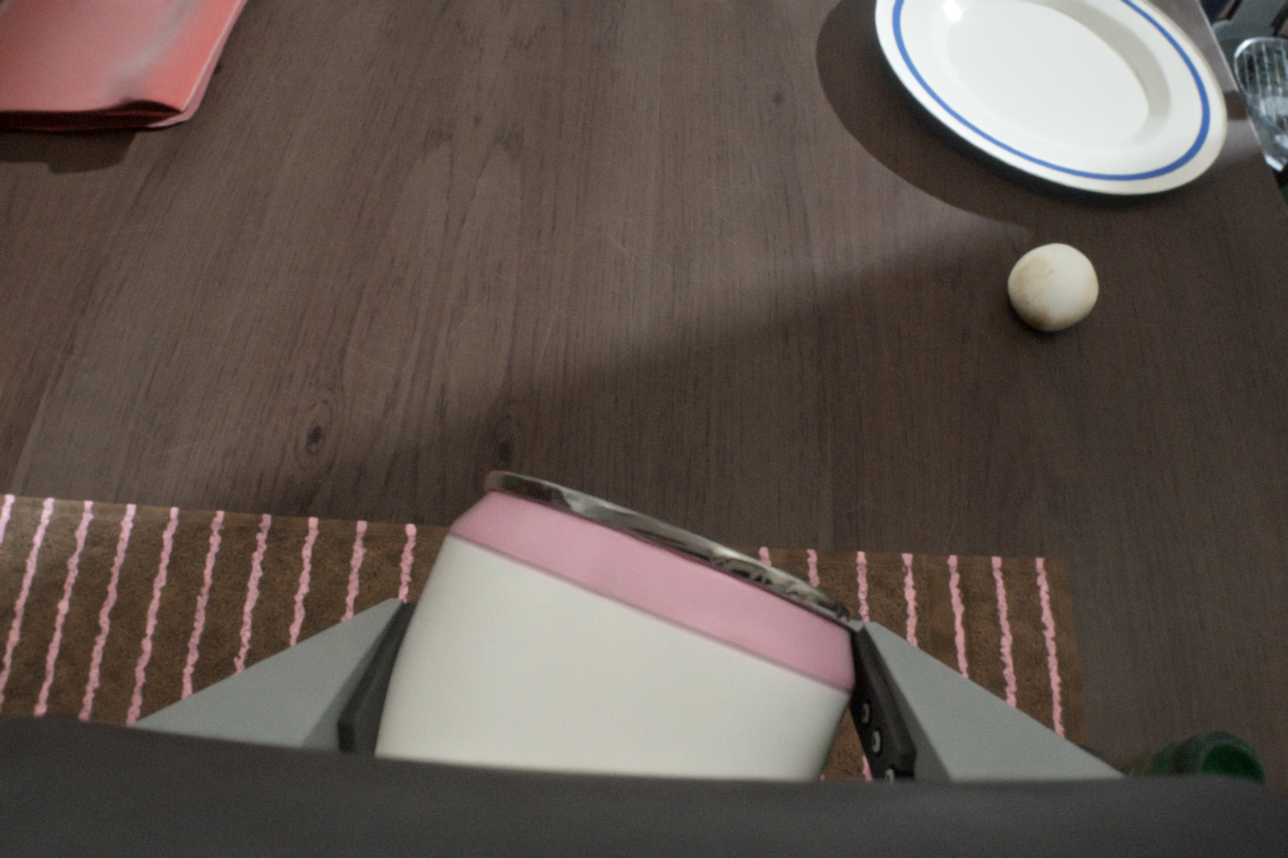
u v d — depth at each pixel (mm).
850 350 515
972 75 620
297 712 98
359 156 572
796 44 633
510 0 647
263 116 588
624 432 487
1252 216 580
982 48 635
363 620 125
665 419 491
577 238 545
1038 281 502
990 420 497
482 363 504
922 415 497
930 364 512
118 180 561
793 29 641
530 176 566
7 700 406
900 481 479
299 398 491
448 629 111
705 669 102
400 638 124
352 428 484
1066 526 469
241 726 94
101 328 509
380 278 528
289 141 577
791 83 613
